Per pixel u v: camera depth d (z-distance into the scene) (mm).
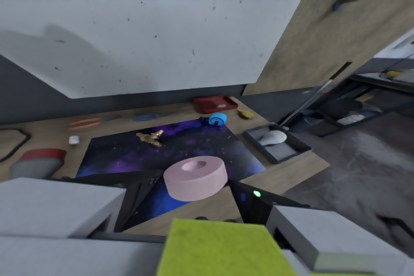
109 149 290
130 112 425
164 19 164
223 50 236
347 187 898
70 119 372
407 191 903
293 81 683
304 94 968
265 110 990
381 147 1290
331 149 1214
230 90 576
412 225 728
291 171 274
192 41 201
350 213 759
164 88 269
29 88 290
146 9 150
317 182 914
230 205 211
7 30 128
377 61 875
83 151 281
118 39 166
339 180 940
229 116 447
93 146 294
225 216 197
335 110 1228
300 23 368
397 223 683
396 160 1151
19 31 131
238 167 273
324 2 336
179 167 110
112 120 382
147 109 449
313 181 919
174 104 494
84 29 147
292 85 723
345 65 640
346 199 827
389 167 1077
